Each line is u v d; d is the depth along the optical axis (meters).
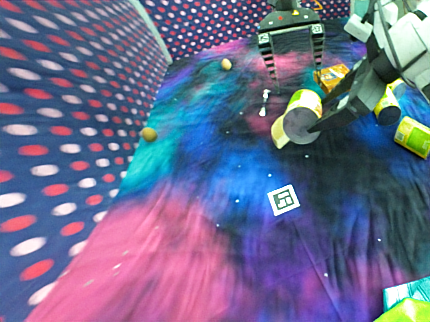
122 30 0.660
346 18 1.451
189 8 0.912
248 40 1.154
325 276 0.352
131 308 0.299
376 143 0.602
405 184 0.507
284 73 0.864
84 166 0.399
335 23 1.355
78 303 0.310
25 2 0.450
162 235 0.373
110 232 0.376
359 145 0.595
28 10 0.446
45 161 0.358
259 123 0.646
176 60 1.015
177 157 0.528
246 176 0.506
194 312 0.292
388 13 0.901
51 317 0.305
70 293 0.319
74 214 0.364
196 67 0.934
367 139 0.612
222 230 0.398
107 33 0.591
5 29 0.400
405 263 0.370
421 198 0.478
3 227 0.309
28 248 0.319
